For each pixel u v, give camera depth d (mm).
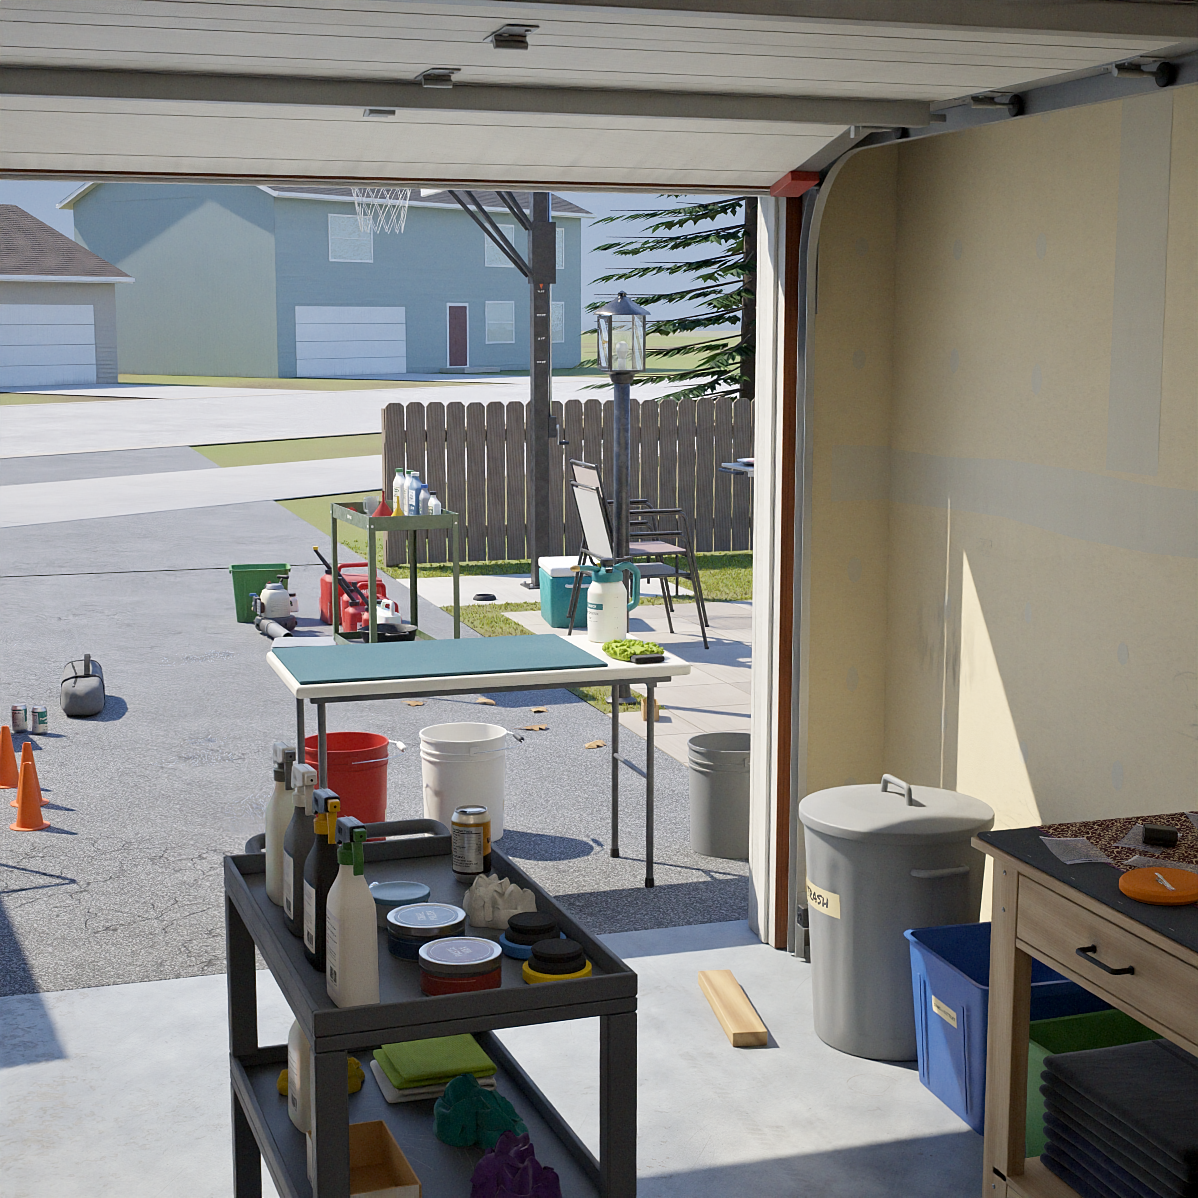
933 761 5073
